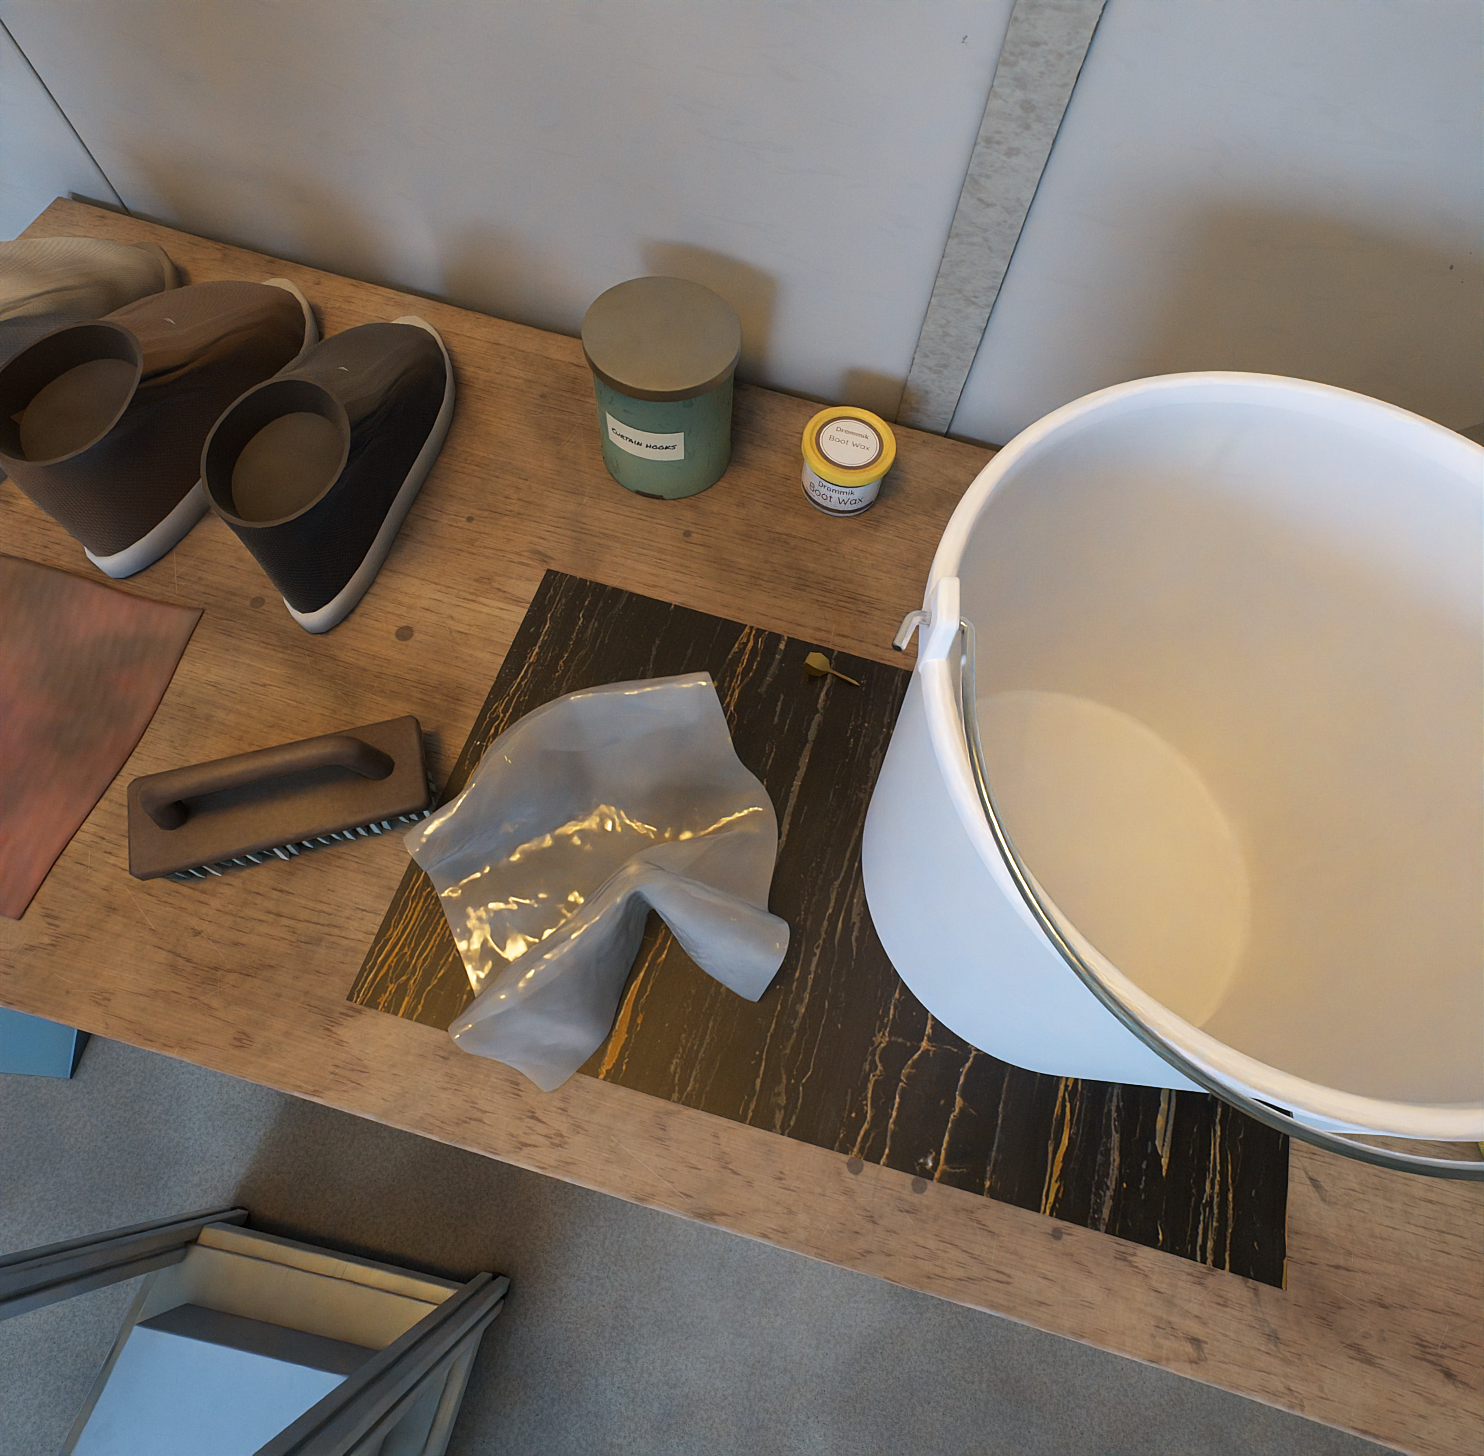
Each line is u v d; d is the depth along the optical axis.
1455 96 0.449
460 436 0.693
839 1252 0.484
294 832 0.520
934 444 0.726
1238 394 0.389
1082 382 0.658
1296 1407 0.472
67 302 0.624
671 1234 1.222
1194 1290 0.490
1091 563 0.497
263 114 0.648
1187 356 0.615
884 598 0.661
